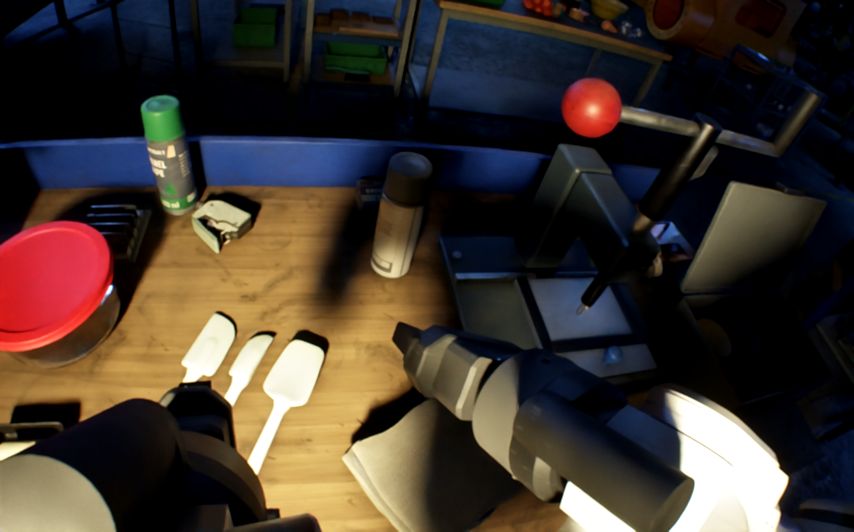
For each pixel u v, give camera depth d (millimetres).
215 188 754
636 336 666
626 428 217
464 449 490
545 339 626
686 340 643
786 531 228
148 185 719
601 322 676
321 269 682
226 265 647
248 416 503
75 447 78
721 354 622
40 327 409
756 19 4132
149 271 606
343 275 683
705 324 660
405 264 687
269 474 463
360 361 590
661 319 705
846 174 4158
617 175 927
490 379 292
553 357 291
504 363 296
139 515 88
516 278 700
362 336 617
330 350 591
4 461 63
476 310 659
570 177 598
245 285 631
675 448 193
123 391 480
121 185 703
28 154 601
